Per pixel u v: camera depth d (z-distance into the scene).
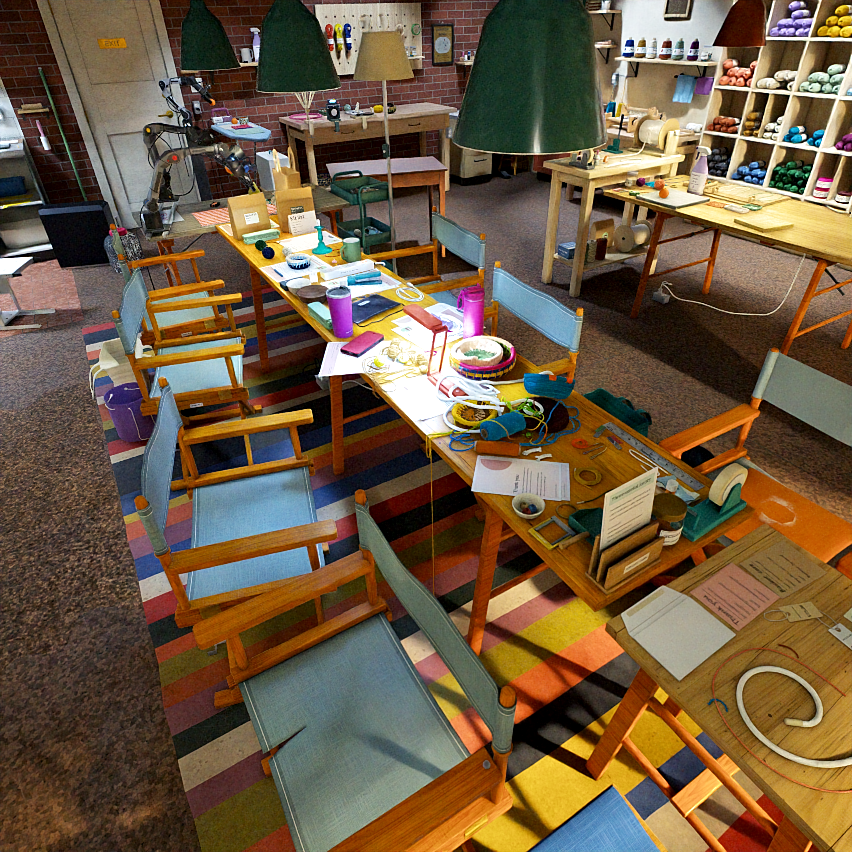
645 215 5.512
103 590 2.109
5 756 1.640
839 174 4.319
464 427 1.605
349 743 1.238
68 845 1.459
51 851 1.449
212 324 2.908
